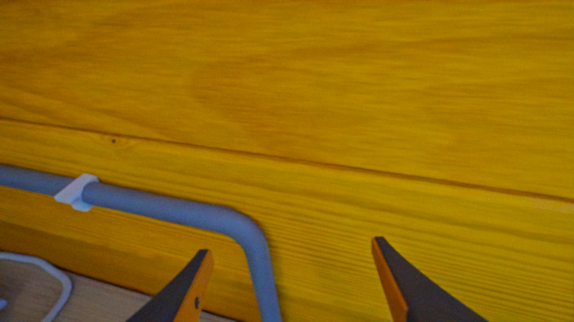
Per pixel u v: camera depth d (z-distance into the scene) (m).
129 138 0.198
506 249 0.159
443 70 0.117
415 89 0.124
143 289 0.331
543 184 0.133
